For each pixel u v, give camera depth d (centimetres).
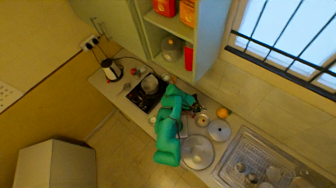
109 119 251.5
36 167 151.4
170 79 169.2
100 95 212.0
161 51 112.3
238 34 87.1
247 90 111.1
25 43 120.6
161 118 116.9
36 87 143.6
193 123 144.1
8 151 154.7
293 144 121.4
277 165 120.7
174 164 96.5
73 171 175.8
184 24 76.3
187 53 88.2
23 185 145.5
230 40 94.8
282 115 106.1
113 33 112.9
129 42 105.6
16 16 109.0
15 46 117.0
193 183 199.1
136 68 180.7
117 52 195.6
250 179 118.3
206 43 76.9
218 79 124.3
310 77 79.3
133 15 80.3
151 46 101.2
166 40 102.3
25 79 133.4
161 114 116.3
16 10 107.4
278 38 73.8
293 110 96.5
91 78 180.1
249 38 83.6
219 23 76.3
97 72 183.4
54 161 156.1
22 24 113.6
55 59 143.5
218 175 122.7
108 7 88.9
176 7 83.1
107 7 89.7
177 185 199.7
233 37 91.8
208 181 121.5
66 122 191.5
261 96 106.2
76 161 185.3
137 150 224.7
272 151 127.1
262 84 97.8
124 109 157.5
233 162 126.4
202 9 56.5
